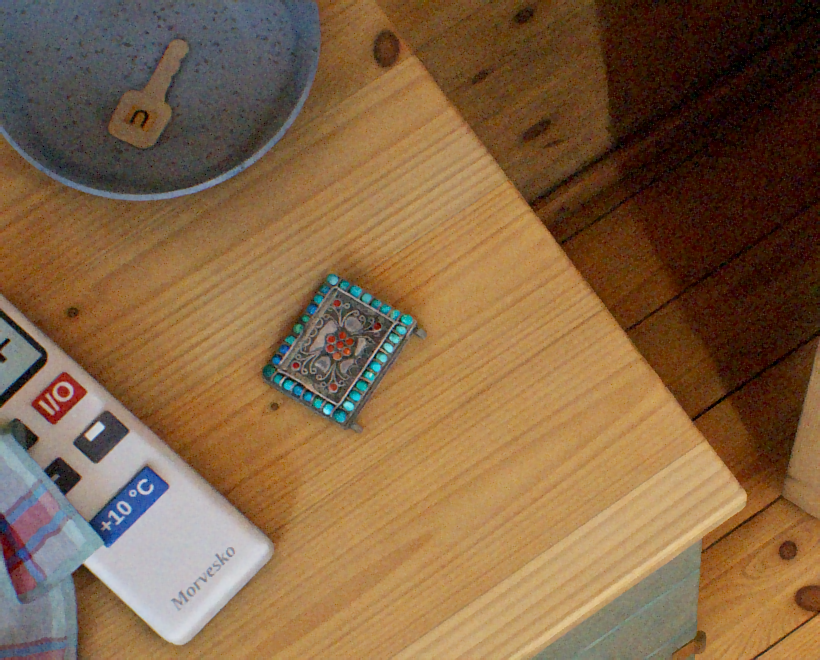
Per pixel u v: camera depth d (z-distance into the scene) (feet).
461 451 2.768
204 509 2.692
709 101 5.680
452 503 2.751
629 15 4.937
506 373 2.792
